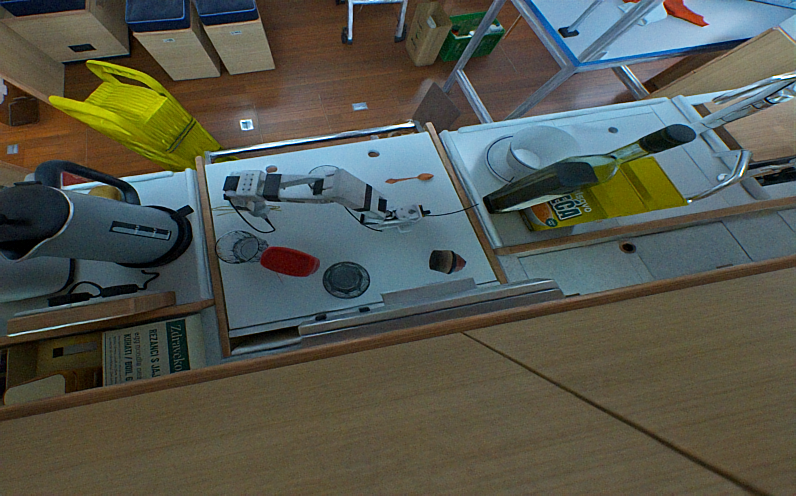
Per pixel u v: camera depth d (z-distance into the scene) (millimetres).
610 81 1763
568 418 118
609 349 174
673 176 550
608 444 101
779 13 957
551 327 230
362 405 159
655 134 252
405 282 480
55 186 327
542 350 189
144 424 183
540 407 129
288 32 1891
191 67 1646
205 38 1590
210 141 1147
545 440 108
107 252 366
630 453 96
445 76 1771
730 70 823
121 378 387
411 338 267
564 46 912
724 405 110
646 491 82
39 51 1628
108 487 126
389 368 204
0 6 1467
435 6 1597
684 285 285
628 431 106
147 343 402
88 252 344
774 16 952
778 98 452
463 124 1652
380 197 385
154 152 1019
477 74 1777
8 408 248
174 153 990
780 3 959
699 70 885
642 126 588
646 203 358
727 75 831
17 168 1307
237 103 1695
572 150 496
